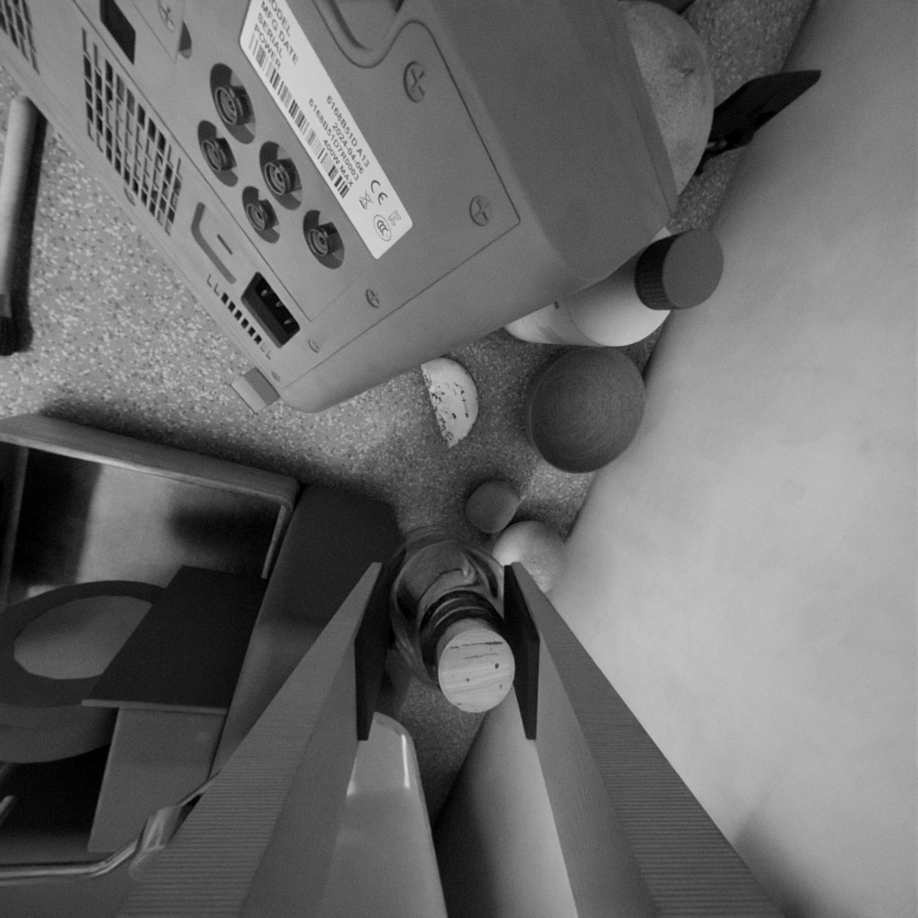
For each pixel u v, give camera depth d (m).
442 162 0.111
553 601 0.457
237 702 0.191
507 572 0.098
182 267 0.229
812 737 0.221
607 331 0.220
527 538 0.382
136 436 0.321
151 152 0.180
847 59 0.313
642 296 0.194
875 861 0.188
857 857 0.193
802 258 0.301
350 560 0.254
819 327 0.277
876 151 0.274
